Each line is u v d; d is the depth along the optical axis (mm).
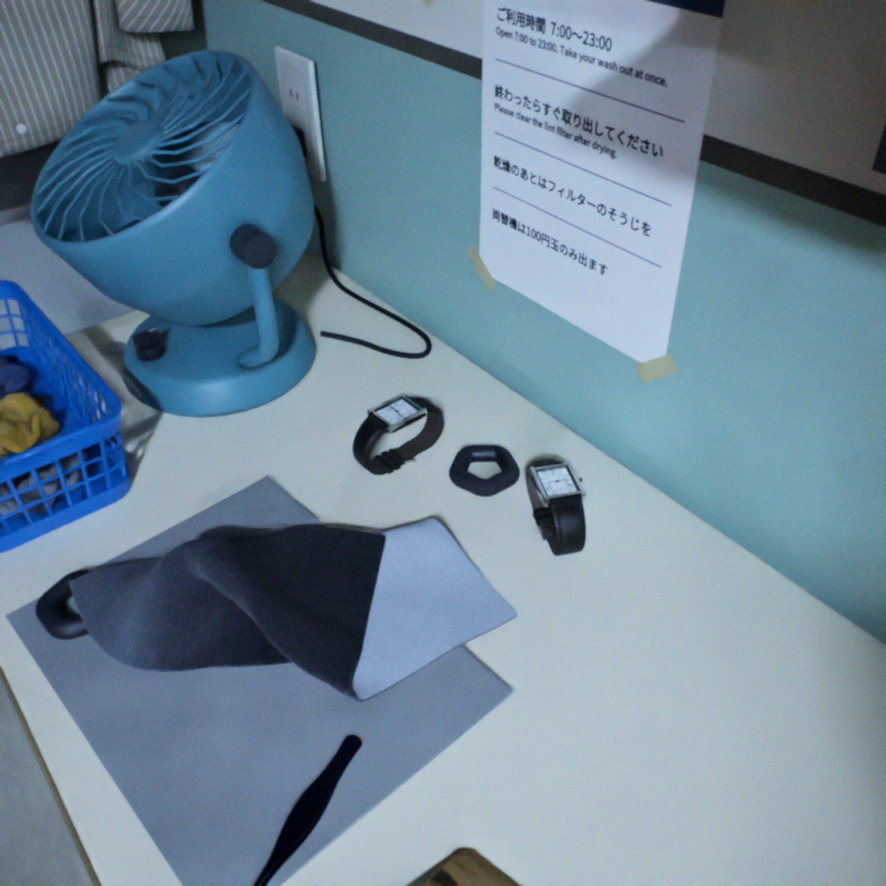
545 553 627
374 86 791
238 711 524
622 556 623
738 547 629
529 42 614
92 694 534
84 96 918
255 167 639
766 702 528
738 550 626
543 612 584
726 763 497
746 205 527
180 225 619
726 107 511
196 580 588
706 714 522
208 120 771
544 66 611
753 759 498
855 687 535
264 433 740
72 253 639
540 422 747
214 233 636
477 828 469
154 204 797
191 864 452
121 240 617
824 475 562
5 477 597
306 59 836
